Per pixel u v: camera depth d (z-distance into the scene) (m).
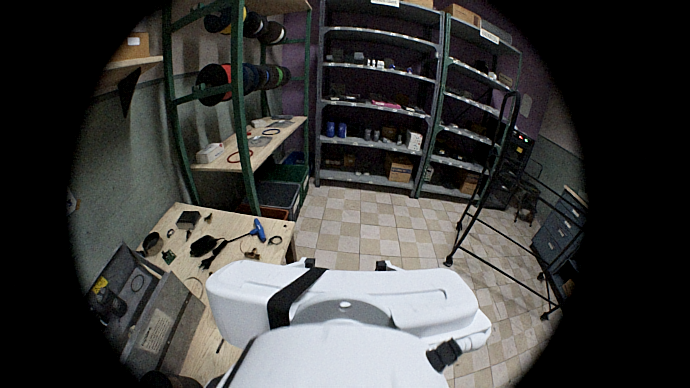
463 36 0.933
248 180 0.688
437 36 1.100
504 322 0.690
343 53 1.443
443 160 1.539
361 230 1.467
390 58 1.397
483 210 1.719
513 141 1.176
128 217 0.407
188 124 0.680
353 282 0.130
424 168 1.615
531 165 1.517
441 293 0.106
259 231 0.553
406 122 1.798
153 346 0.157
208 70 0.493
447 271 0.133
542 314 0.574
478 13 0.738
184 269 0.426
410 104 1.537
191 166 0.735
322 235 1.414
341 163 2.072
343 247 1.330
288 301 0.085
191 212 0.594
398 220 1.567
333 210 1.645
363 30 0.966
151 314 0.179
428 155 1.530
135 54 0.182
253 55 1.030
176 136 0.592
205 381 0.201
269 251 0.521
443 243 1.348
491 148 0.962
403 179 1.797
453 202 1.815
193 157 0.777
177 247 0.485
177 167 0.672
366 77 1.576
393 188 1.963
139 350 0.125
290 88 1.740
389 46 1.313
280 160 2.135
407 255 1.269
